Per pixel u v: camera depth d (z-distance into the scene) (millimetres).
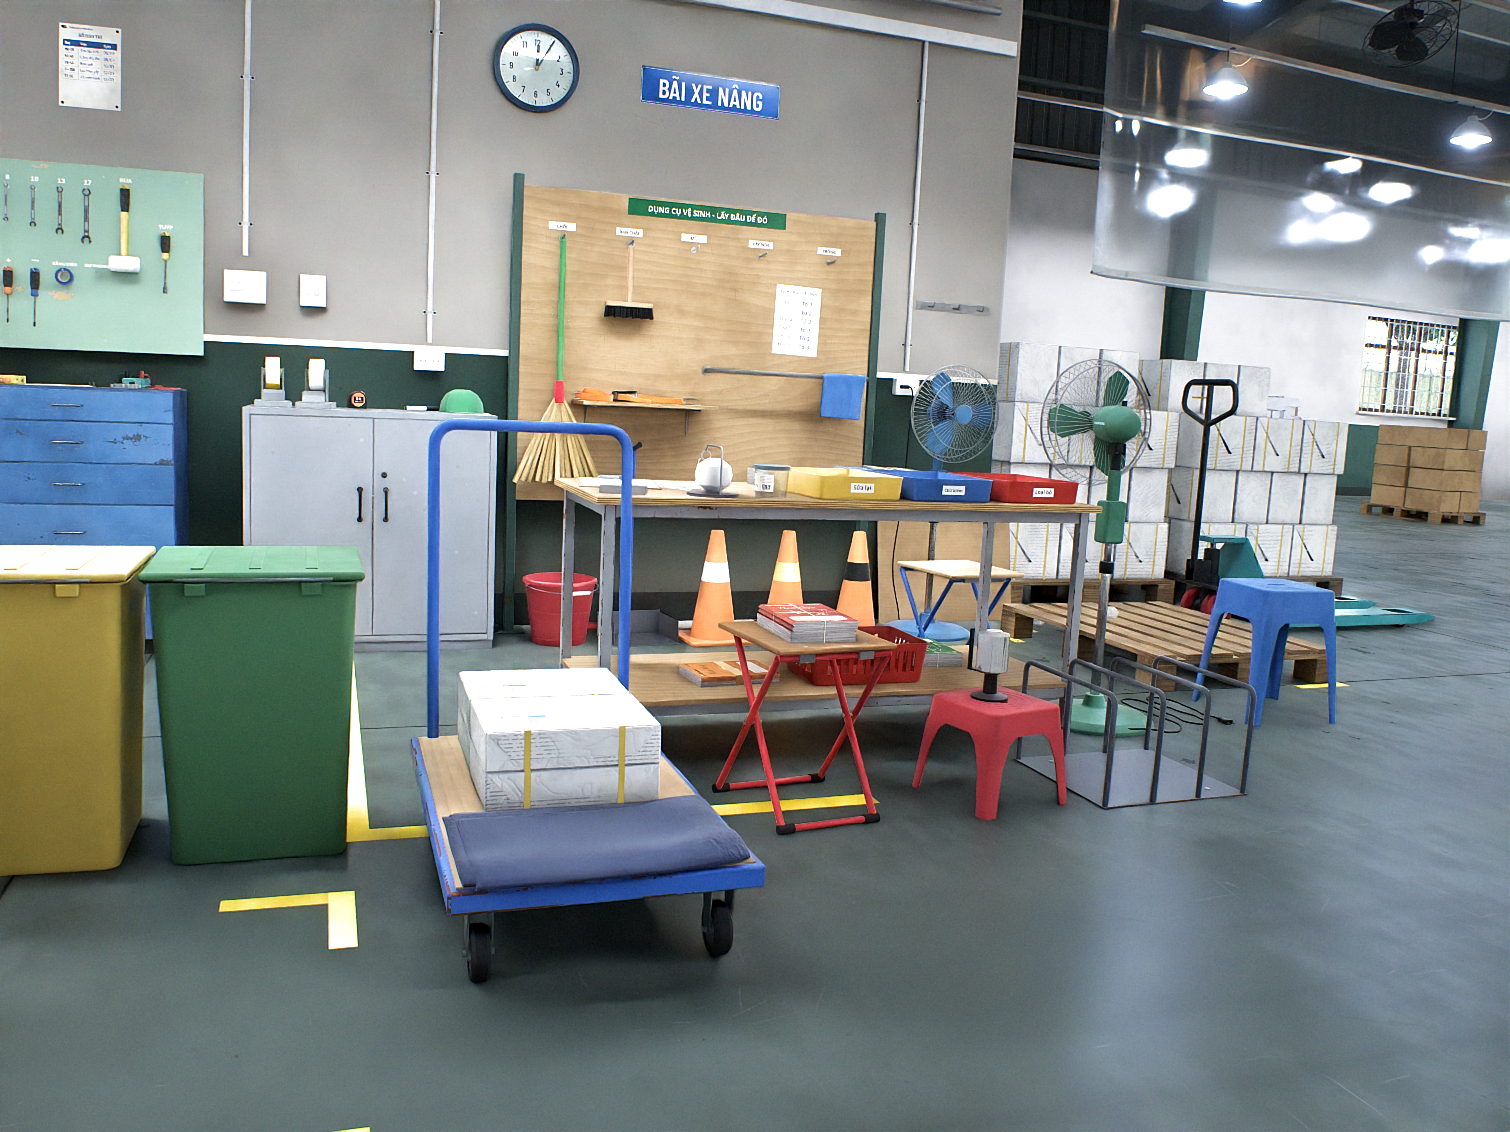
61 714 2268
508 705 2424
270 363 4347
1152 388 7018
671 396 5037
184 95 4328
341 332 4648
